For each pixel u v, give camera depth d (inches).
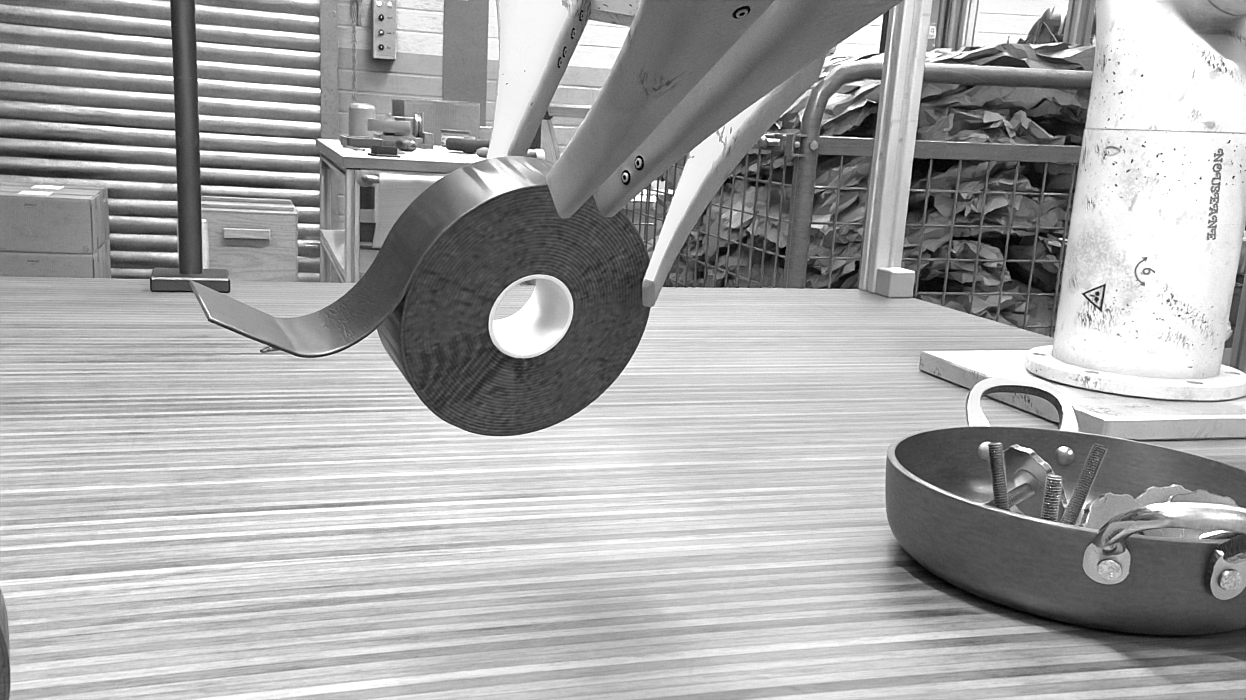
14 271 187.92
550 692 14.00
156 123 223.97
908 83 48.10
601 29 246.77
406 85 238.35
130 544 17.89
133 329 33.38
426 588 16.76
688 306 43.21
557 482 21.81
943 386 32.03
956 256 76.81
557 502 20.70
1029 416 29.18
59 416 24.44
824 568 18.38
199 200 40.32
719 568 18.10
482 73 241.80
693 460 23.72
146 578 16.70
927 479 20.90
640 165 12.28
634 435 25.31
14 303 36.13
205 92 225.15
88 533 18.26
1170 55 28.61
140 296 38.58
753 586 17.49
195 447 22.80
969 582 17.23
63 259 189.37
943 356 33.15
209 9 222.63
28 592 16.13
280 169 231.37
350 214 106.68
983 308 77.67
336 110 231.39
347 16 232.86
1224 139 28.56
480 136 198.33
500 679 14.25
